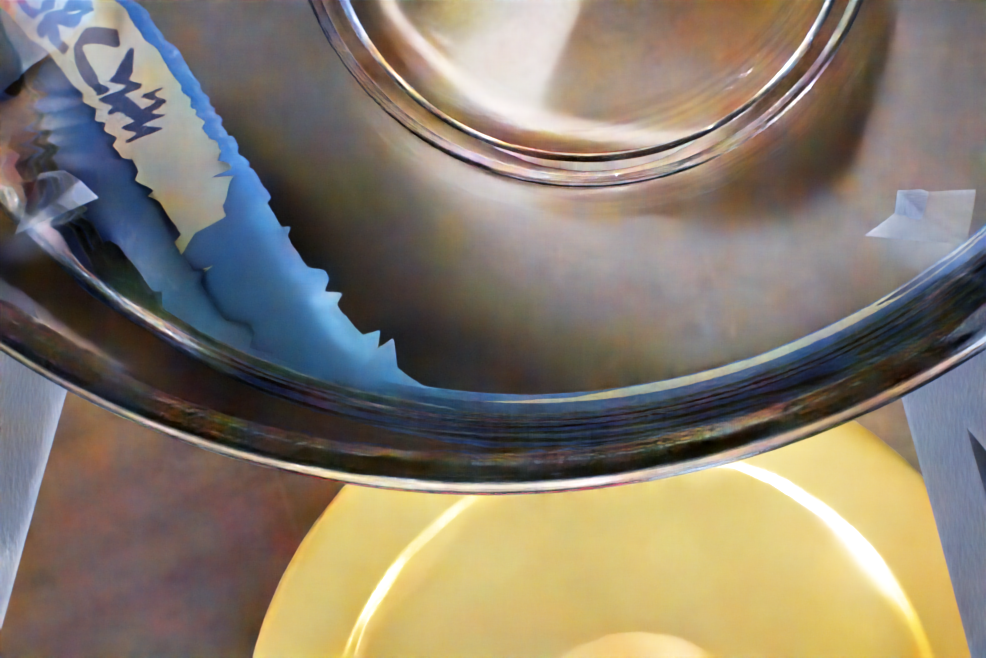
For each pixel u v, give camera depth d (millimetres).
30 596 329
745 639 224
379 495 224
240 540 329
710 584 224
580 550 225
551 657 224
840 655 224
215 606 329
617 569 224
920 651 224
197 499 329
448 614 224
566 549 225
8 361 132
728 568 224
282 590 224
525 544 225
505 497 225
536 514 225
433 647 224
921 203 140
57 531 329
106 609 329
